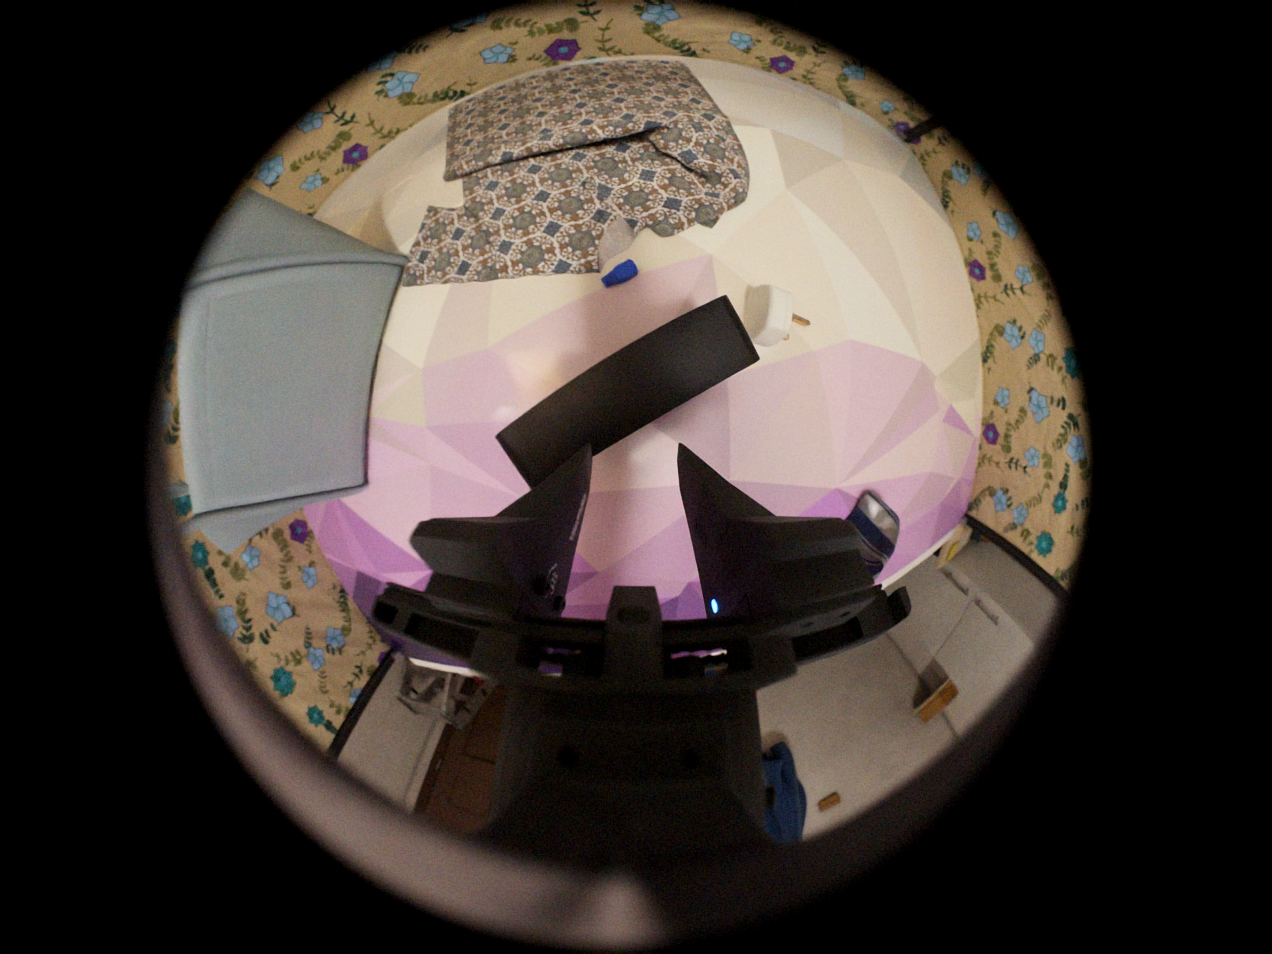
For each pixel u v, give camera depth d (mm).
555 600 88
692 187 150
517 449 143
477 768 931
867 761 446
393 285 174
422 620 62
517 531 62
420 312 199
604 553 282
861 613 52
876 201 118
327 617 275
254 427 76
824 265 175
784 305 154
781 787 545
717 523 80
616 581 294
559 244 182
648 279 196
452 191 150
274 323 65
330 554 316
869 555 228
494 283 195
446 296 196
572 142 125
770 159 130
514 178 151
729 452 244
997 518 164
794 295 191
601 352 218
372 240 157
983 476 212
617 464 250
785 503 261
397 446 246
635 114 115
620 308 205
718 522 79
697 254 185
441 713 845
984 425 194
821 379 217
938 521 275
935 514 270
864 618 50
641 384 132
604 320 209
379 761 572
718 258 185
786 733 916
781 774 618
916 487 253
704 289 197
